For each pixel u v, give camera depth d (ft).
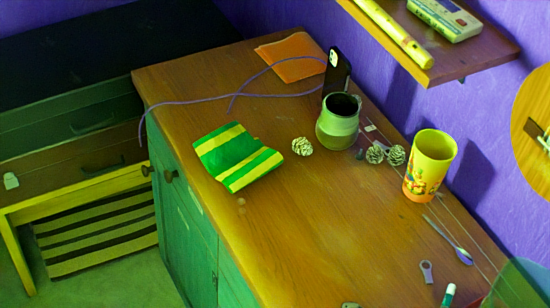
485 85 3.412
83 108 4.682
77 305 5.958
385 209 3.757
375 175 3.941
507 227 3.592
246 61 4.618
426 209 3.780
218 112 4.220
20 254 5.523
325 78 4.221
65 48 4.859
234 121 4.025
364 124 4.254
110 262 6.275
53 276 6.063
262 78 4.499
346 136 3.908
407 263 3.495
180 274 5.650
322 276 3.397
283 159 3.890
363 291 3.348
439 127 3.917
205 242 4.283
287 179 3.860
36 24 5.185
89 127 4.701
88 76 4.645
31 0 4.998
